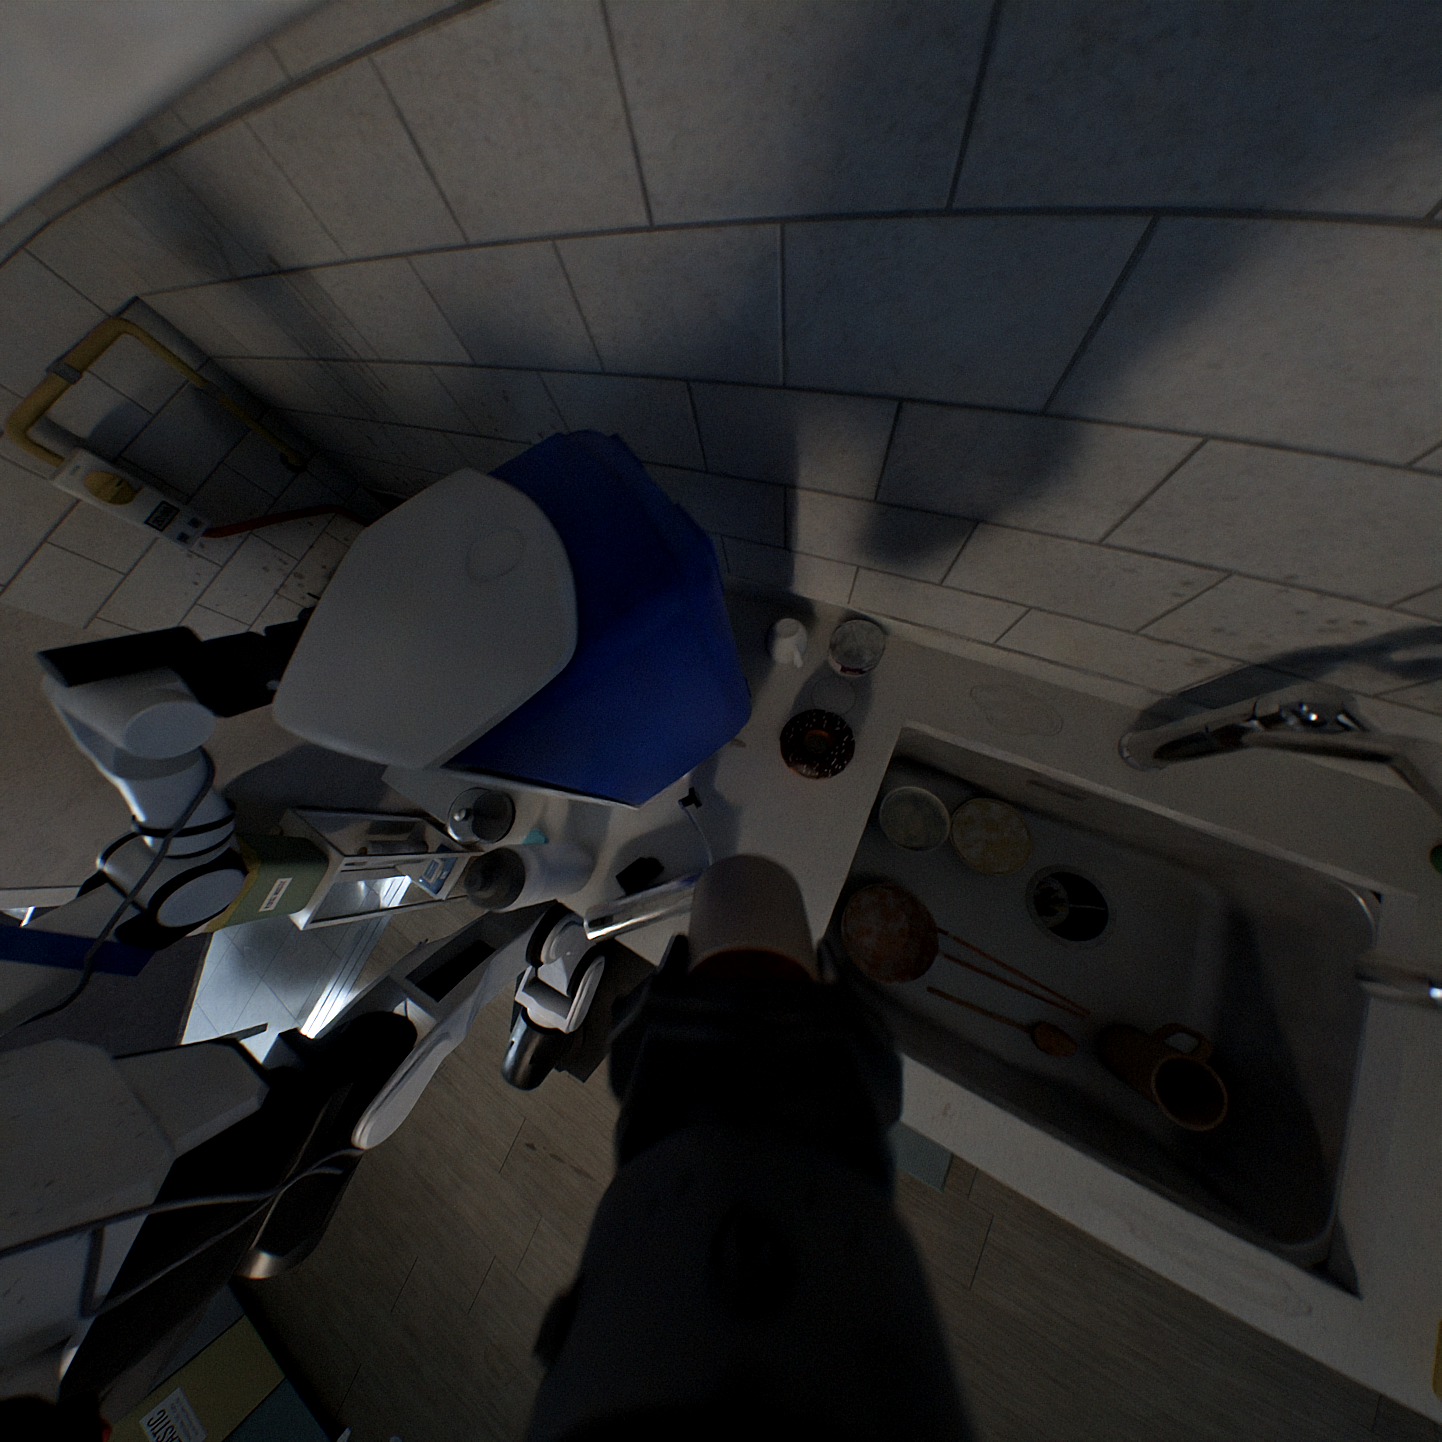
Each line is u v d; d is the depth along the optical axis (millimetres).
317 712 263
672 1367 55
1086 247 189
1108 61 142
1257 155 145
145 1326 268
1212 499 260
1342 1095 362
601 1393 55
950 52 156
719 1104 108
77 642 677
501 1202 1172
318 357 554
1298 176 144
